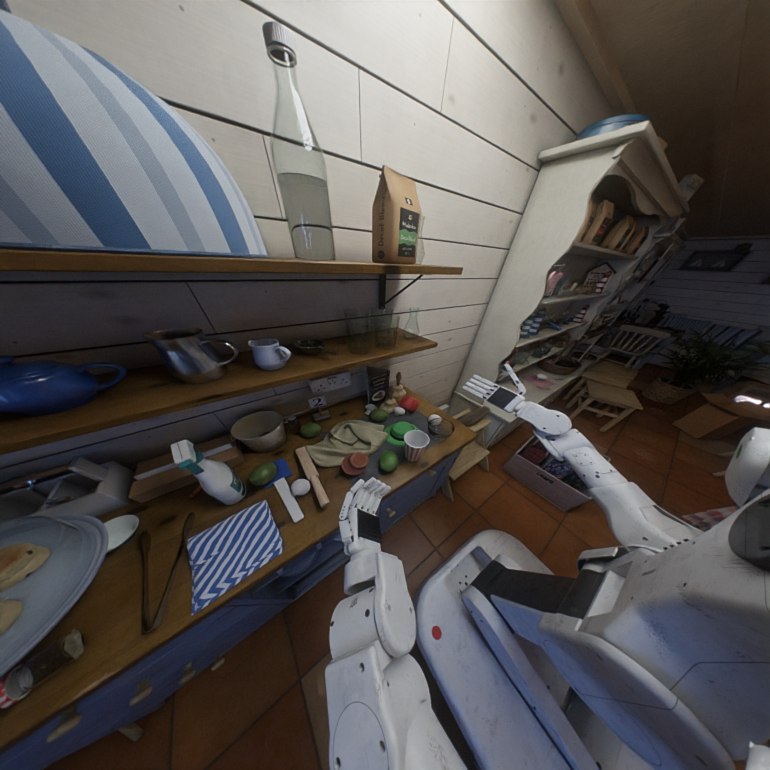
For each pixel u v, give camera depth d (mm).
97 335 403
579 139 703
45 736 359
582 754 456
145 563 407
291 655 762
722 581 197
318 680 719
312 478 555
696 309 3098
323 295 598
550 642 343
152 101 214
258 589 545
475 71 484
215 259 266
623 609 277
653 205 1027
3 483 397
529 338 1289
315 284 568
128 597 377
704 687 221
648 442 1800
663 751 244
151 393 381
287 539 465
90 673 308
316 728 646
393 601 297
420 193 579
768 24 524
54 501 413
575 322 1734
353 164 463
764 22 521
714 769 205
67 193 192
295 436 730
